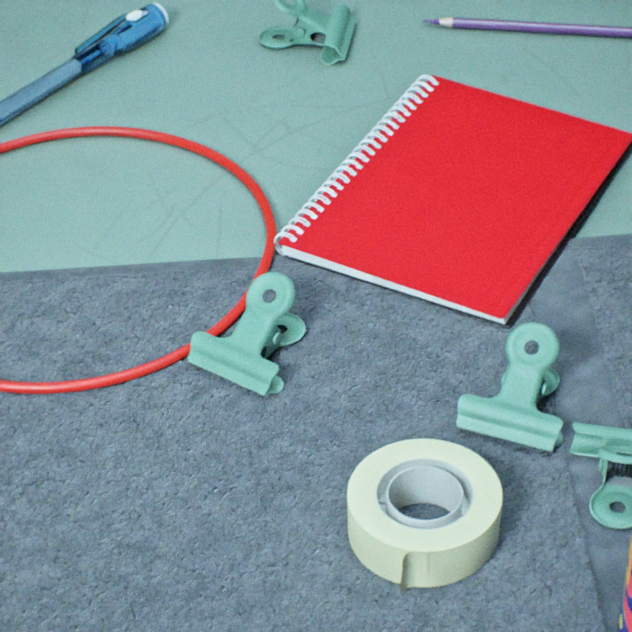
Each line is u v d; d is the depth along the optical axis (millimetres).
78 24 914
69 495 653
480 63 876
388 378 698
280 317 725
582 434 666
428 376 698
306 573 622
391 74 870
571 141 808
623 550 626
